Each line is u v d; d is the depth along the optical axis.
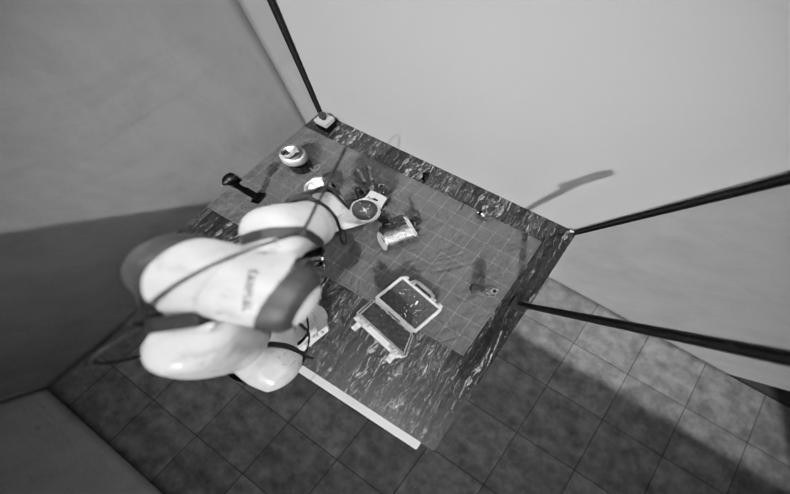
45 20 0.572
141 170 0.954
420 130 0.816
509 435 1.314
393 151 0.998
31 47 0.583
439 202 0.929
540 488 1.247
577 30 0.381
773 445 1.310
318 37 0.669
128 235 1.101
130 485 1.186
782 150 0.387
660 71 0.375
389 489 1.241
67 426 1.258
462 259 0.863
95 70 0.685
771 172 0.421
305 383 1.381
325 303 0.814
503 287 0.834
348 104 0.893
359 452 1.286
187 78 0.860
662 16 0.324
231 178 0.748
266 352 0.433
